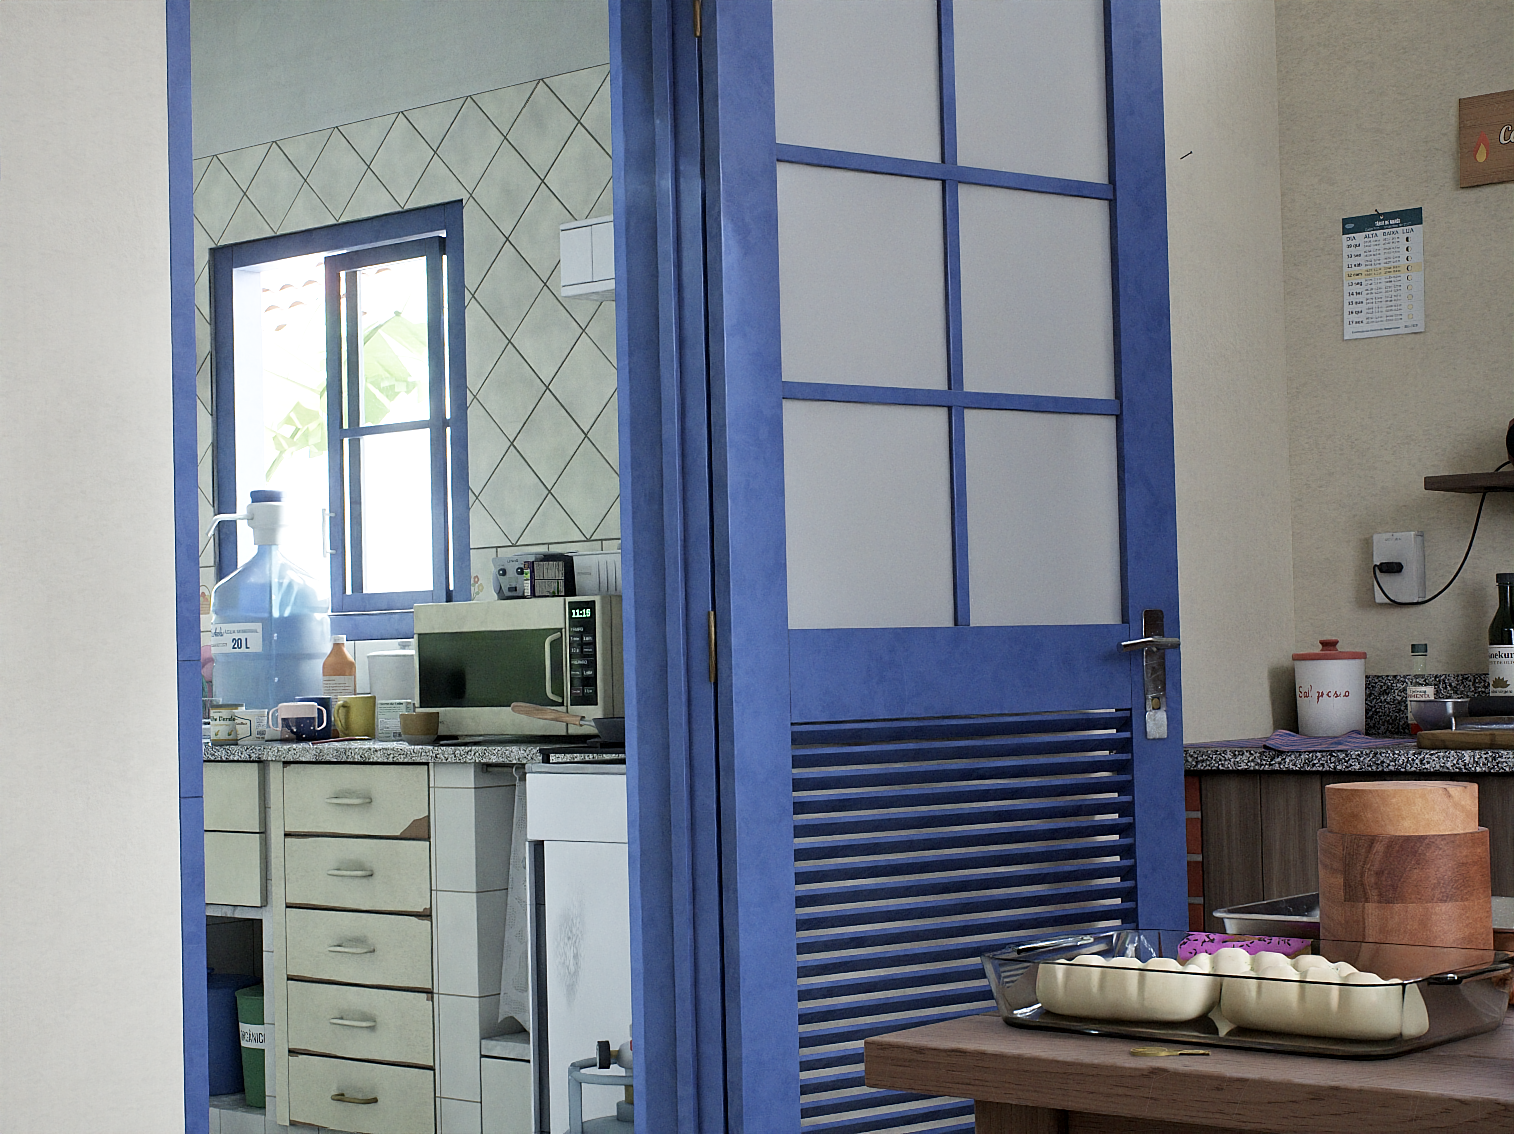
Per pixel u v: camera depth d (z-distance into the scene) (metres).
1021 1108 1.785
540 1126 4.039
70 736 2.496
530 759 4.750
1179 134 4.193
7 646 2.446
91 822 2.511
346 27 6.046
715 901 3.225
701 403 3.249
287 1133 5.301
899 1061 1.793
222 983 5.637
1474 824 1.912
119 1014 2.526
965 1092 1.756
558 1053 3.994
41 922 2.462
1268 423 4.384
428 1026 4.952
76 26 2.536
